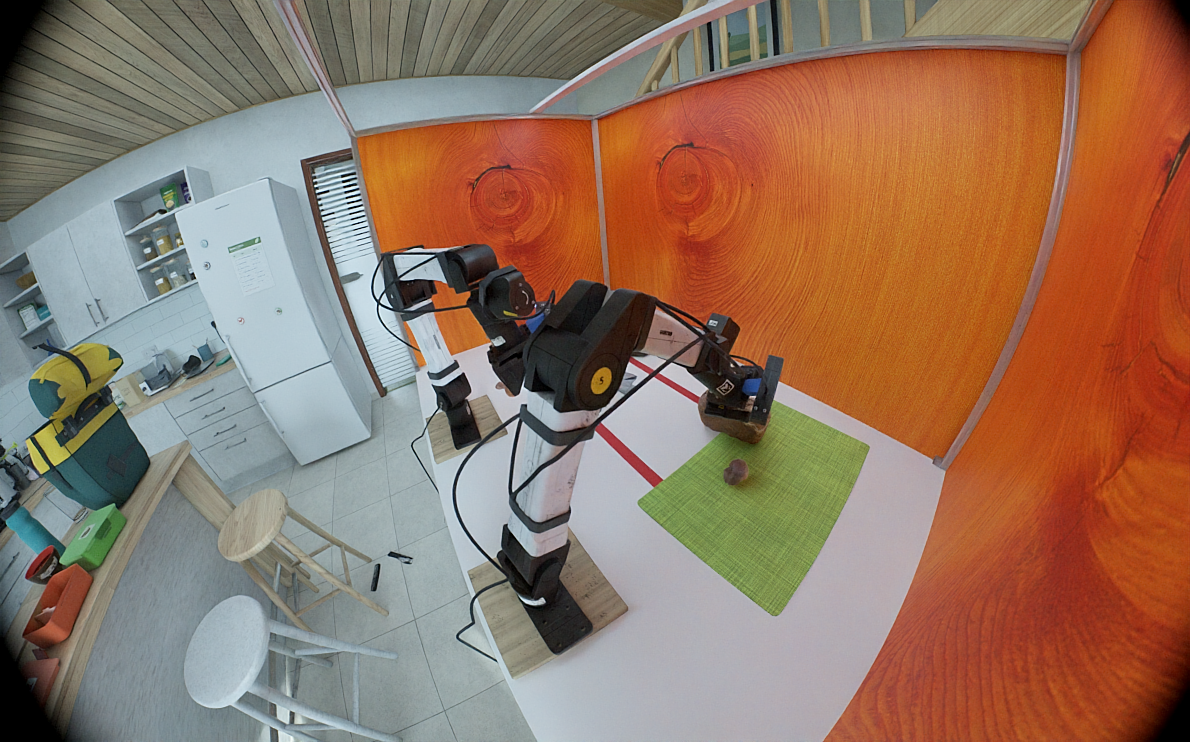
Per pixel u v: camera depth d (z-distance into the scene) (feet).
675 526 1.706
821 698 0.780
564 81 7.704
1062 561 0.257
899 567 1.184
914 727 0.337
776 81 1.815
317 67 0.971
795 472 1.928
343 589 2.648
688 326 1.084
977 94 0.832
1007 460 0.772
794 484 1.843
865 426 2.197
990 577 0.502
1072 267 0.570
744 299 2.949
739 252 2.803
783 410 2.510
